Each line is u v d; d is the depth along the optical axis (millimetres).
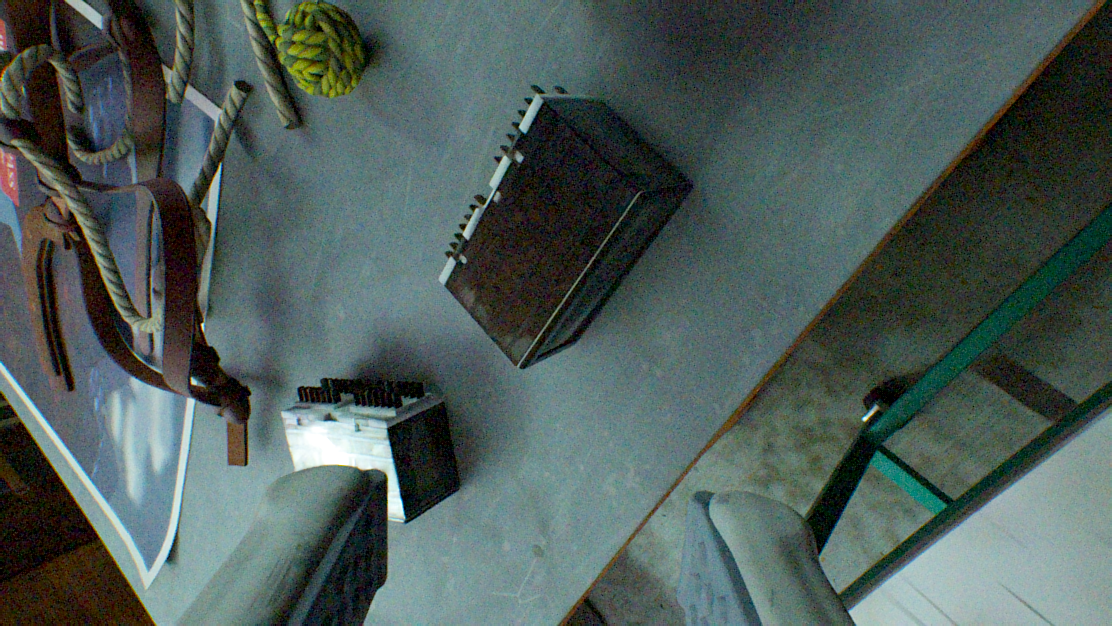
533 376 322
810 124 223
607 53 261
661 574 1514
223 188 445
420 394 356
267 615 59
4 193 659
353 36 320
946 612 359
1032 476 322
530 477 339
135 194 514
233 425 476
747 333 252
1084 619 325
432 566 405
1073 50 917
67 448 710
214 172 419
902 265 1084
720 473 1365
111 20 429
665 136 254
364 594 76
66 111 545
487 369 340
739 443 1324
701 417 272
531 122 240
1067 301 978
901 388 1127
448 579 398
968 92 198
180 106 449
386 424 334
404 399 358
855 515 1223
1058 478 317
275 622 59
